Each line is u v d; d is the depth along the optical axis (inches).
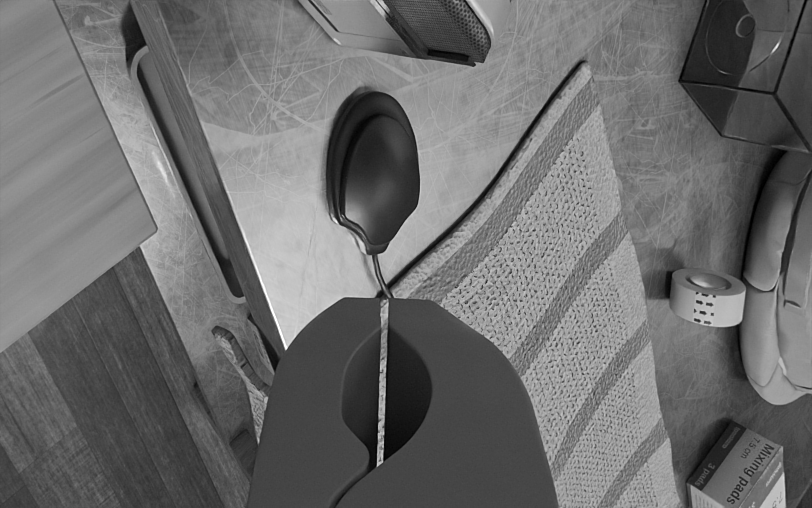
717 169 23.04
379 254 15.68
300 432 5.95
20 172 14.53
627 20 19.09
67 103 14.80
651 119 20.51
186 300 42.07
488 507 5.41
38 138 14.60
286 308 14.54
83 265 15.59
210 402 44.23
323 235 14.74
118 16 37.01
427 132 15.83
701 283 22.47
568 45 17.94
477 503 5.43
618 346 21.37
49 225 15.03
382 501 5.39
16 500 46.04
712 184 23.03
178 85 12.86
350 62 14.36
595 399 21.18
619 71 19.28
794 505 34.58
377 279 15.42
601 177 19.35
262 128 13.50
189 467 52.87
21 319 15.05
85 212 15.41
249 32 13.00
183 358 50.99
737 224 24.41
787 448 30.26
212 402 44.31
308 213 14.43
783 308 23.82
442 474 5.66
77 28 35.98
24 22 14.08
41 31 14.28
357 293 15.52
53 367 45.86
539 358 19.32
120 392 48.75
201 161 13.83
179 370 50.98
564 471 20.88
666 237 22.06
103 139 15.35
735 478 25.03
